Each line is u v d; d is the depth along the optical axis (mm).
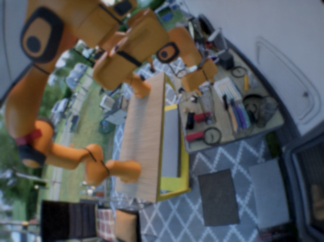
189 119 749
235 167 992
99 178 505
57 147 402
